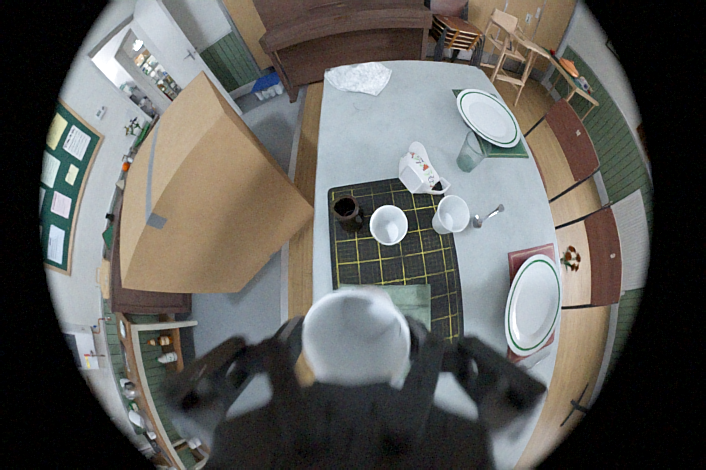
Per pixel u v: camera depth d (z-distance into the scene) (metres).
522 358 0.222
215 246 0.718
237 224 0.754
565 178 0.920
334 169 0.483
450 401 0.242
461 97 0.468
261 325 1.071
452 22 0.880
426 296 0.340
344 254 0.406
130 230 0.390
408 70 0.579
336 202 0.359
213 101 0.463
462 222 0.327
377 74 0.545
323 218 0.445
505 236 0.345
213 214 0.608
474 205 0.386
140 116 0.879
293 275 1.153
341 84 0.589
